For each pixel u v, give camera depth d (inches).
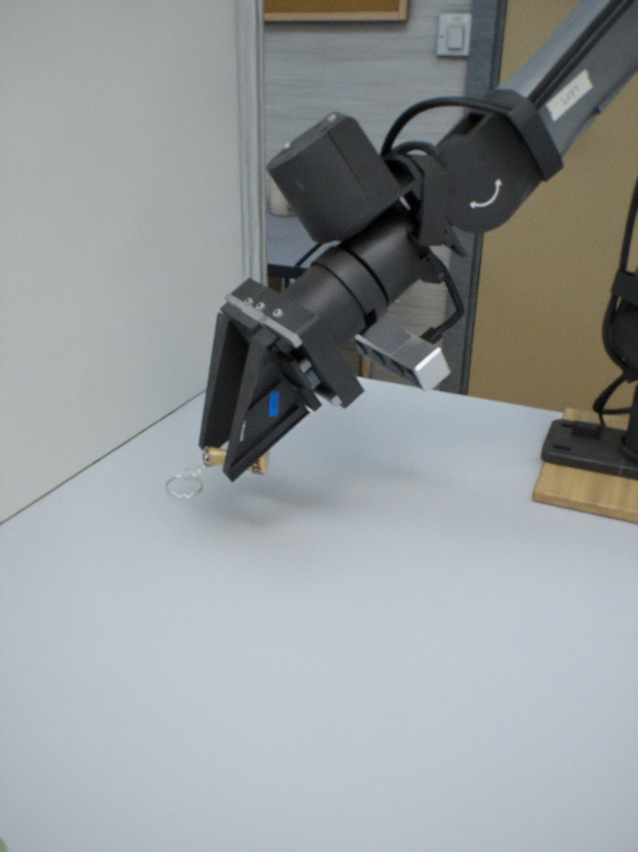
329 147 18.99
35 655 17.72
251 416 20.29
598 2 18.96
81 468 25.64
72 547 21.65
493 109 19.05
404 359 21.87
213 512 23.44
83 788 14.51
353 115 76.80
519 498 24.45
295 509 23.66
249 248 32.73
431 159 20.19
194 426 28.92
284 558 21.32
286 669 17.43
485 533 22.60
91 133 23.19
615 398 76.57
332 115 19.60
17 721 15.95
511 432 28.84
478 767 15.07
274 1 75.34
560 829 13.87
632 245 70.68
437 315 81.03
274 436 20.93
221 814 14.05
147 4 24.43
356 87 75.65
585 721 16.17
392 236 20.48
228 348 20.92
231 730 15.82
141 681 17.03
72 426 24.84
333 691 16.84
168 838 13.60
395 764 15.11
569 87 19.24
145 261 26.77
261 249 32.70
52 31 21.08
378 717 16.19
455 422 29.58
